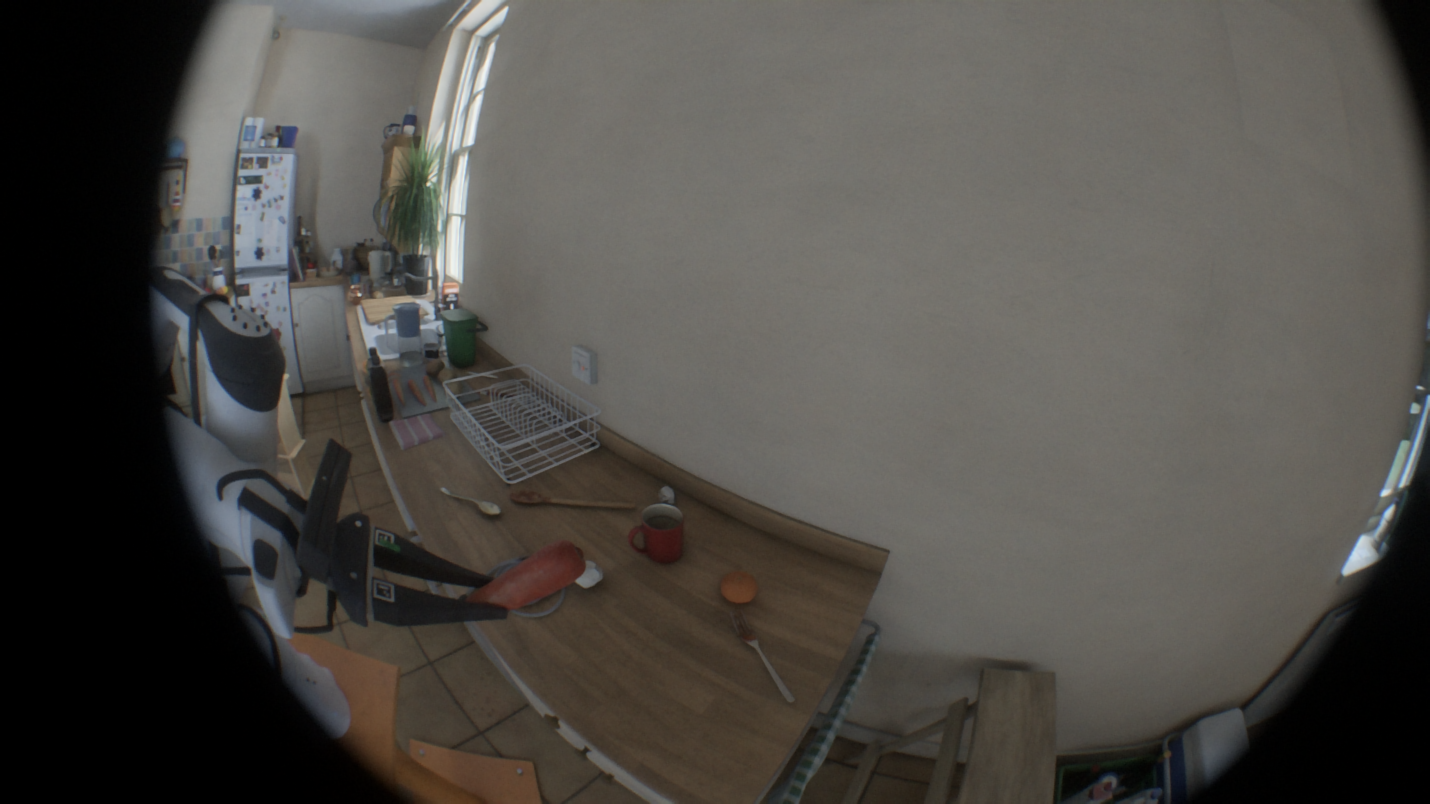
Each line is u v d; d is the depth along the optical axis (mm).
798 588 612
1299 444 277
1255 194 351
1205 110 386
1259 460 335
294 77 1022
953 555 616
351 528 131
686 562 637
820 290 705
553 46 1058
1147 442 465
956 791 432
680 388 855
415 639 551
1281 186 315
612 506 736
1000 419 583
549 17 1085
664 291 856
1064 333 535
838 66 665
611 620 452
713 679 385
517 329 1181
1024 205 554
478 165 1324
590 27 967
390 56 1911
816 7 673
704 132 792
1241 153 358
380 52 1795
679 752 245
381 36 1684
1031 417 560
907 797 446
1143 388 473
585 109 966
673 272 842
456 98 1890
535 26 1130
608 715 273
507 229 1185
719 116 775
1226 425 387
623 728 260
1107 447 500
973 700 576
